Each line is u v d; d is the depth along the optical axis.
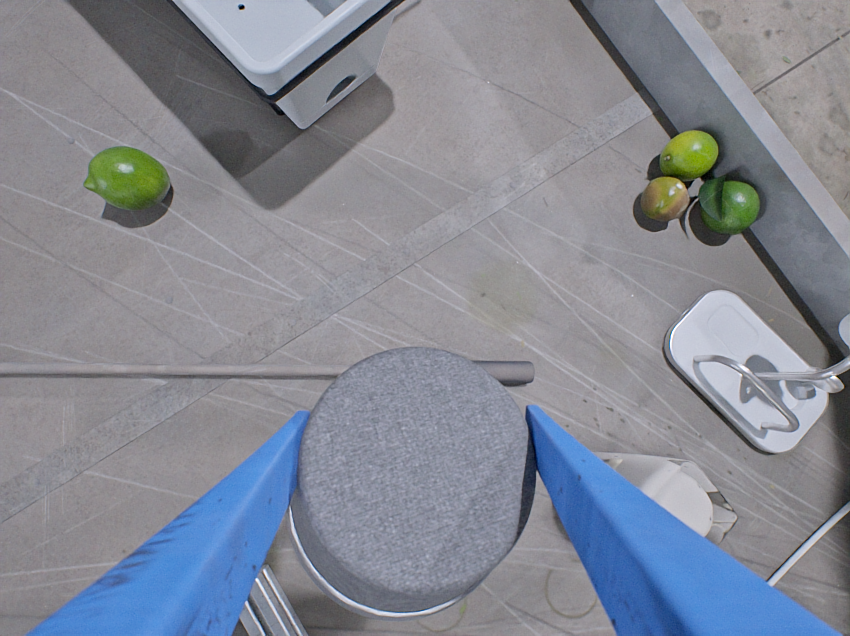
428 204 0.454
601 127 0.477
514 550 0.415
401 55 0.473
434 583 0.091
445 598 0.105
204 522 0.069
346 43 0.342
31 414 0.404
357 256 0.442
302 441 0.102
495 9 0.488
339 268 0.439
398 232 0.448
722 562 0.059
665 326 0.453
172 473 0.405
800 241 0.431
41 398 0.406
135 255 0.428
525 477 0.106
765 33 1.333
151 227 0.433
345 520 0.094
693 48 0.417
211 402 0.415
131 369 0.398
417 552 0.093
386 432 0.106
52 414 0.405
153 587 0.055
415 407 0.111
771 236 0.456
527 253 0.454
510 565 0.414
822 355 0.460
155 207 0.436
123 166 0.379
